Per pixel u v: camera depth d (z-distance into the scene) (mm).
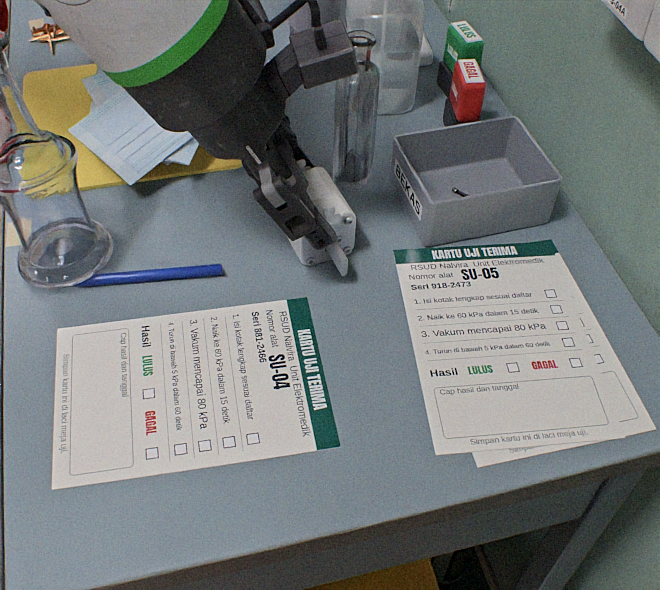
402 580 1128
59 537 528
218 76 519
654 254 667
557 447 584
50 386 608
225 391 609
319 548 550
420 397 611
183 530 535
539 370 628
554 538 798
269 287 681
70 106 836
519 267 701
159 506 546
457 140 761
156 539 530
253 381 615
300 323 654
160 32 480
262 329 649
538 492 579
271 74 575
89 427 584
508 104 890
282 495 554
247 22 536
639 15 562
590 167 744
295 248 692
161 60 494
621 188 699
